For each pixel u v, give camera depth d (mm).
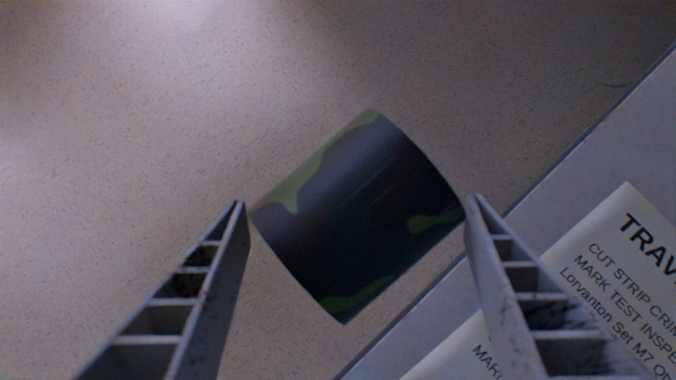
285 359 1076
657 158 272
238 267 157
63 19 1357
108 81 1294
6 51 1337
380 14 1307
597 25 1264
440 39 1277
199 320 119
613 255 258
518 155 1177
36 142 1256
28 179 1228
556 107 1207
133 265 1152
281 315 1103
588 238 262
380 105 1233
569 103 1208
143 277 1143
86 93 1288
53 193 1214
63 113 1275
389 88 1245
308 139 1217
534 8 1288
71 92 1291
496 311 131
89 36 1337
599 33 1257
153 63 1302
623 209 265
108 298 1134
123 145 1240
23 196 1216
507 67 1244
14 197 1217
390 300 1099
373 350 252
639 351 245
